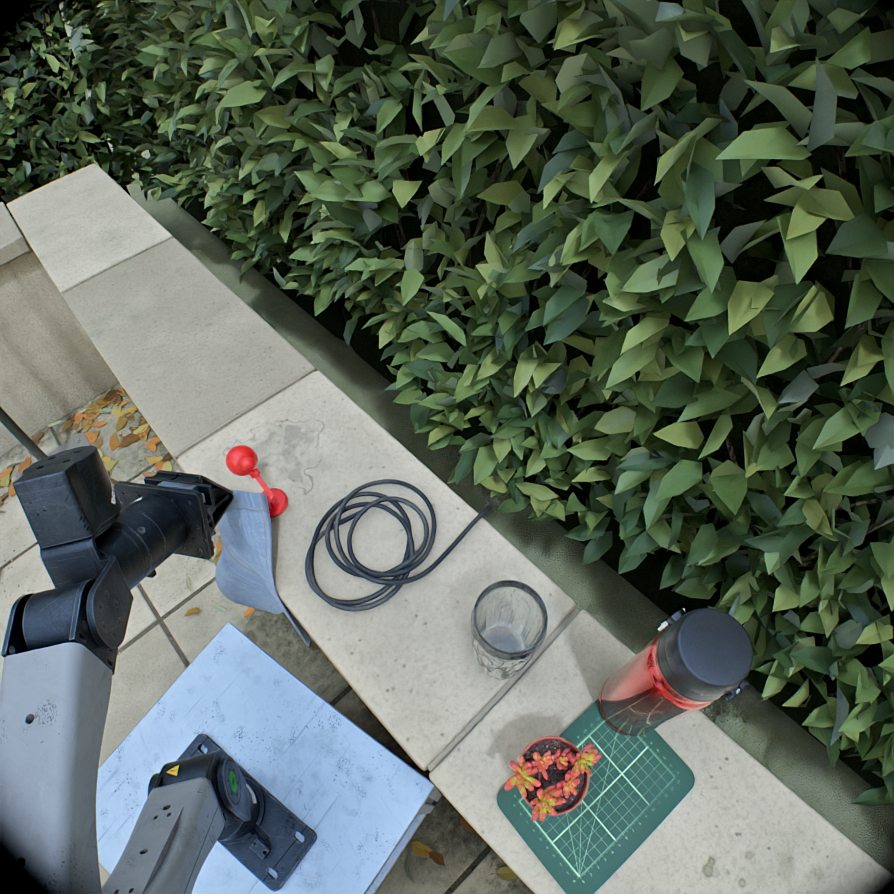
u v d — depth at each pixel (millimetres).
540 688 584
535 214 576
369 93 713
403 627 622
